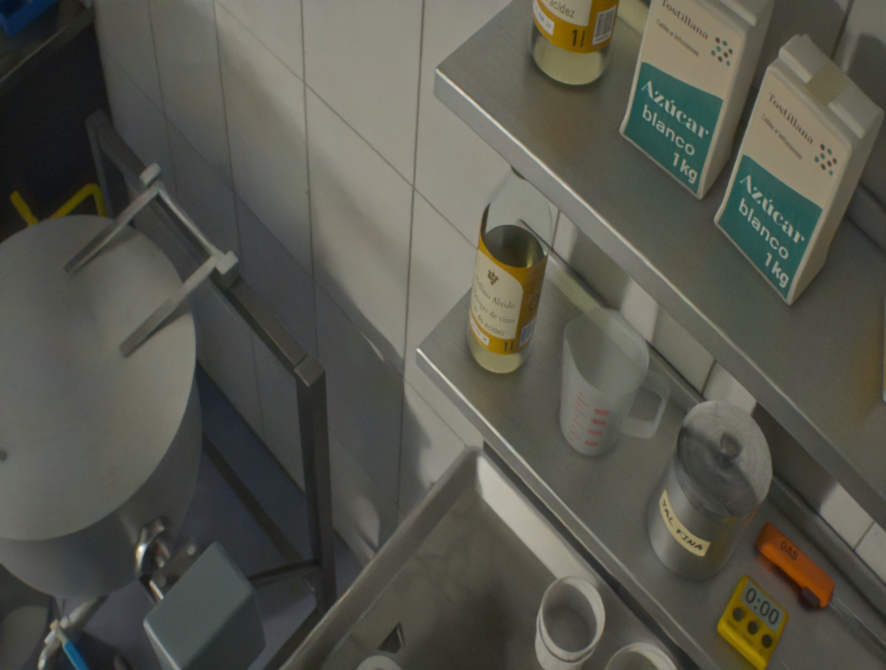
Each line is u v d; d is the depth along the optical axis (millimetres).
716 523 962
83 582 1585
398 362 1705
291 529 2441
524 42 900
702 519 968
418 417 1753
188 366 1587
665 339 1139
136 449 1503
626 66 896
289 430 2333
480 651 1472
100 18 1991
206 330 2450
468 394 1148
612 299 1179
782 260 764
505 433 1127
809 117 678
